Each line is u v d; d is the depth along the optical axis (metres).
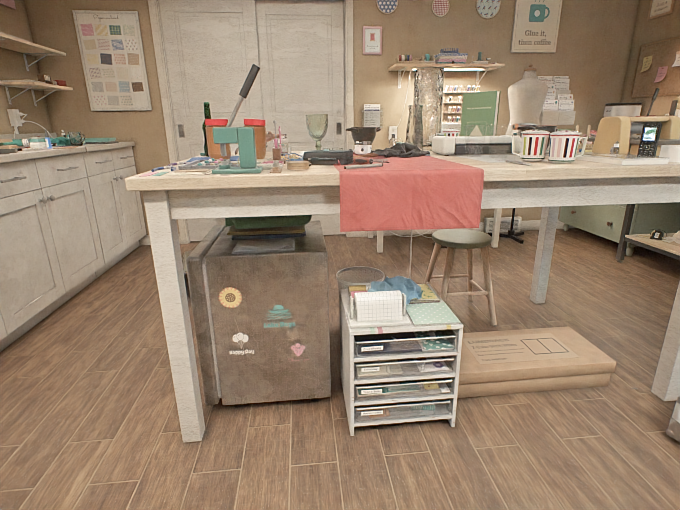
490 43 3.456
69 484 1.214
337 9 3.313
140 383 1.687
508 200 1.242
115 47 3.166
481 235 2.126
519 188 1.234
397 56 3.224
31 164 2.105
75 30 3.113
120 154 3.158
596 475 1.222
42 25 3.081
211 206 1.153
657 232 2.829
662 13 3.249
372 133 1.925
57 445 1.364
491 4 3.358
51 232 2.253
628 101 3.637
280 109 3.498
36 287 2.115
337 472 1.244
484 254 2.055
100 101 3.268
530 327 2.106
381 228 1.174
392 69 3.364
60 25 3.093
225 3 3.180
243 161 1.137
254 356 1.445
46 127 3.229
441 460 1.284
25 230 2.050
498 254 3.274
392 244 3.580
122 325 2.182
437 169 1.150
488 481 1.206
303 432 1.407
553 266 2.988
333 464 1.274
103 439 1.388
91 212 2.685
